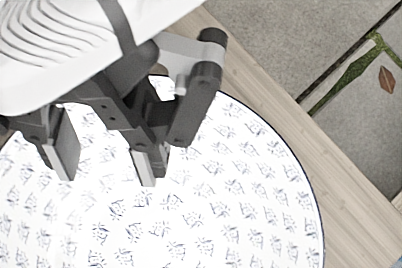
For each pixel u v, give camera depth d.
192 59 0.351
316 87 1.253
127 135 0.392
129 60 0.346
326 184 0.593
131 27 0.260
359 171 0.595
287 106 0.600
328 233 0.588
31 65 0.246
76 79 0.260
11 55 0.245
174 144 0.391
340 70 1.254
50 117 0.409
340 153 0.596
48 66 0.249
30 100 0.254
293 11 1.264
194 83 0.351
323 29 1.261
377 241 0.588
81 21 0.252
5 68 0.244
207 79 0.348
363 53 1.258
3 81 0.245
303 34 1.259
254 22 1.261
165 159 0.423
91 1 0.253
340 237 0.588
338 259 0.586
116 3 0.253
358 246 0.588
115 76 0.356
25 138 0.407
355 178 0.594
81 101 0.376
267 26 1.260
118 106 0.365
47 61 0.248
